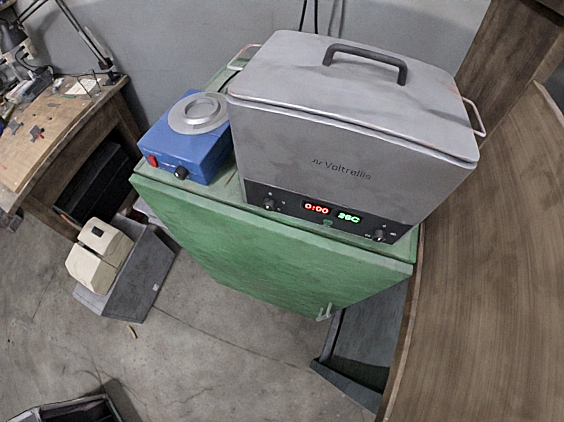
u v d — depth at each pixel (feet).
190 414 2.845
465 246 0.848
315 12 1.187
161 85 2.627
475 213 0.836
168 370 3.180
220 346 3.401
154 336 3.441
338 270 1.296
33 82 2.672
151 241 3.286
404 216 0.843
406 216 0.839
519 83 0.616
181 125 1.223
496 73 0.781
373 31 1.421
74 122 2.129
